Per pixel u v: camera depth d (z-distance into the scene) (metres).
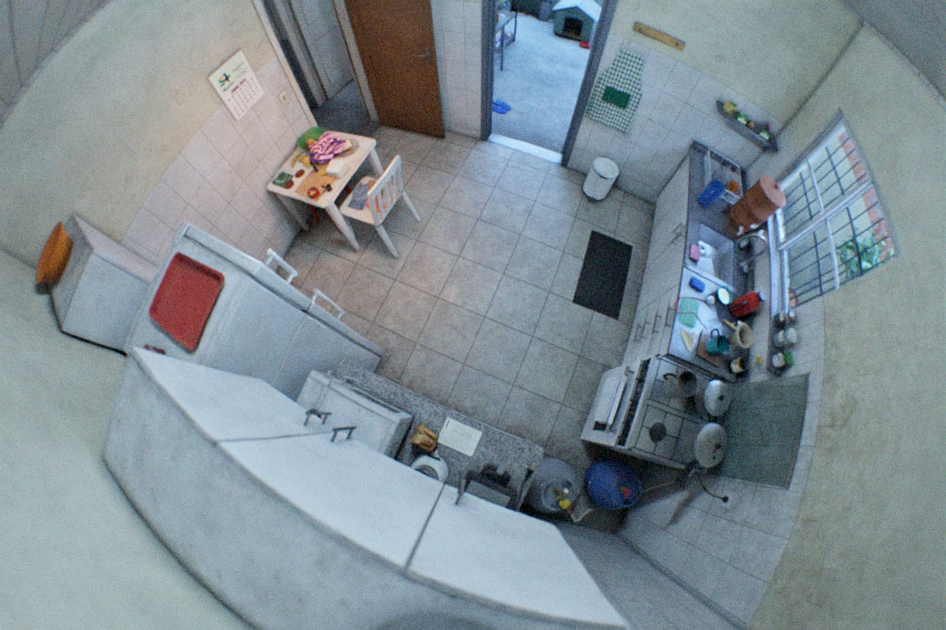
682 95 1.708
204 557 0.312
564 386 2.321
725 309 1.601
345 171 2.095
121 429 0.372
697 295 1.631
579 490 2.068
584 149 2.666
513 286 2.575
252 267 0.894
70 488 0.202
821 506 0.566
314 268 2.647
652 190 2.703
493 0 1.679
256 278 0.916
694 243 1.742
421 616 0.303
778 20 0.796
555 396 2.299
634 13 1.336
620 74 1.793
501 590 0.354
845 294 0.800
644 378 1.540
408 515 0.524
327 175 2.100
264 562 0.324
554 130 3.155
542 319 2.487
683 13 1.162
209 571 0.303
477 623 0.300
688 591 0.960
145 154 1.047
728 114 1.517
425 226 2.759
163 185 1.259
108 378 0.620
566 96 3.376
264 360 1.071
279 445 0.535
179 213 1.458
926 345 0.313
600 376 2.338
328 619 0.299
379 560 0.341
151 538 0.298
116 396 0.393
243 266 0.897
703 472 1.282
